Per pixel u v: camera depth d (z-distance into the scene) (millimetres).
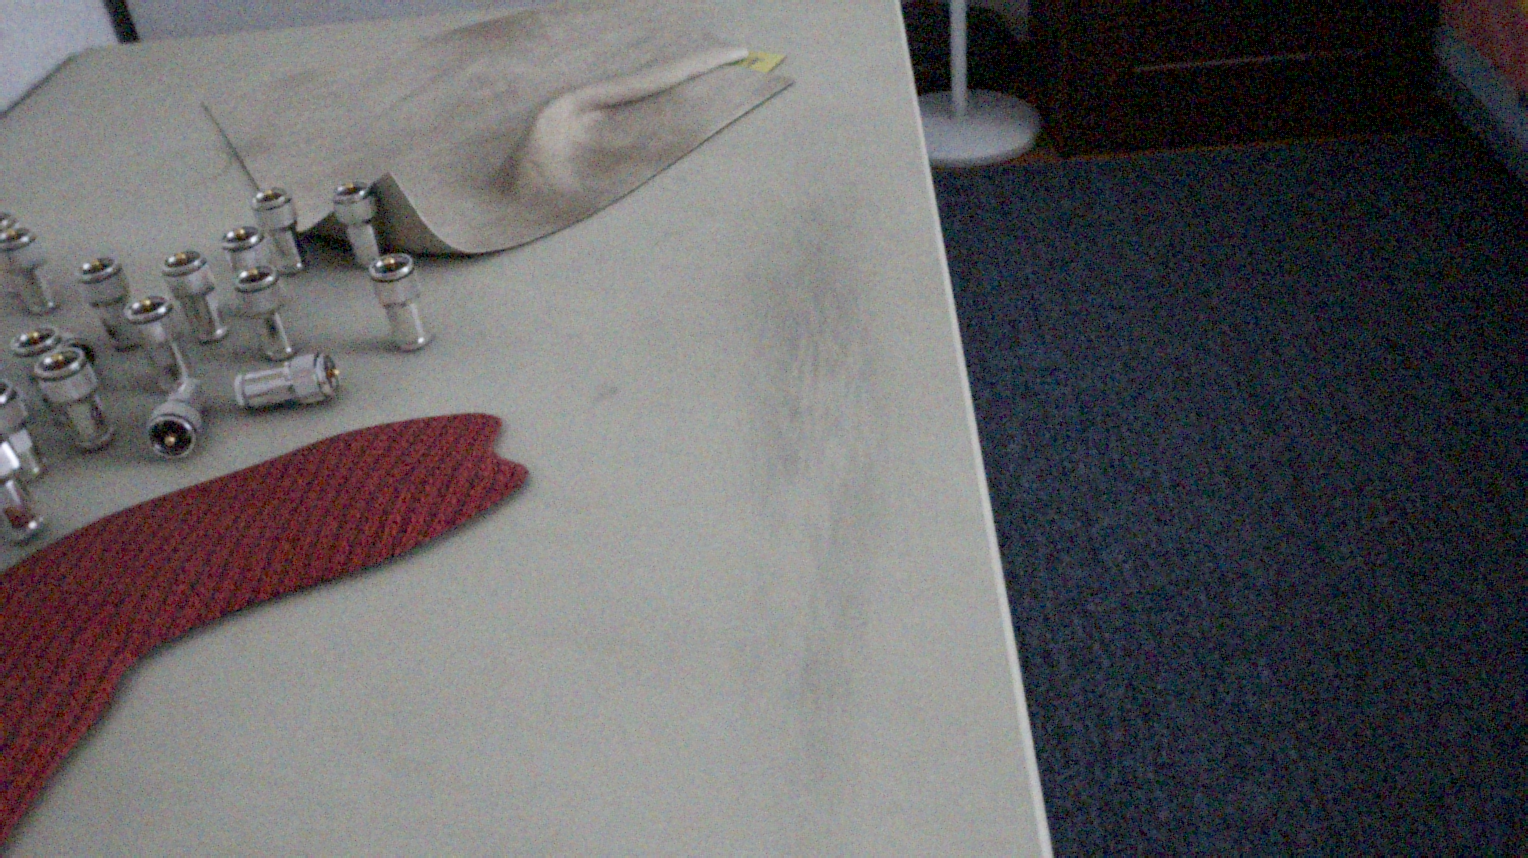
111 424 563
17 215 750
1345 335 1852
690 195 689
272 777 397
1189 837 1222
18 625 449
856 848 358
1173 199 2219
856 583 442
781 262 622
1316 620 1425
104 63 953
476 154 752
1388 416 1697
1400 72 2280
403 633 442
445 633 440
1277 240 2080
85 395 533
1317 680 1358
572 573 459
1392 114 2337
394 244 660
